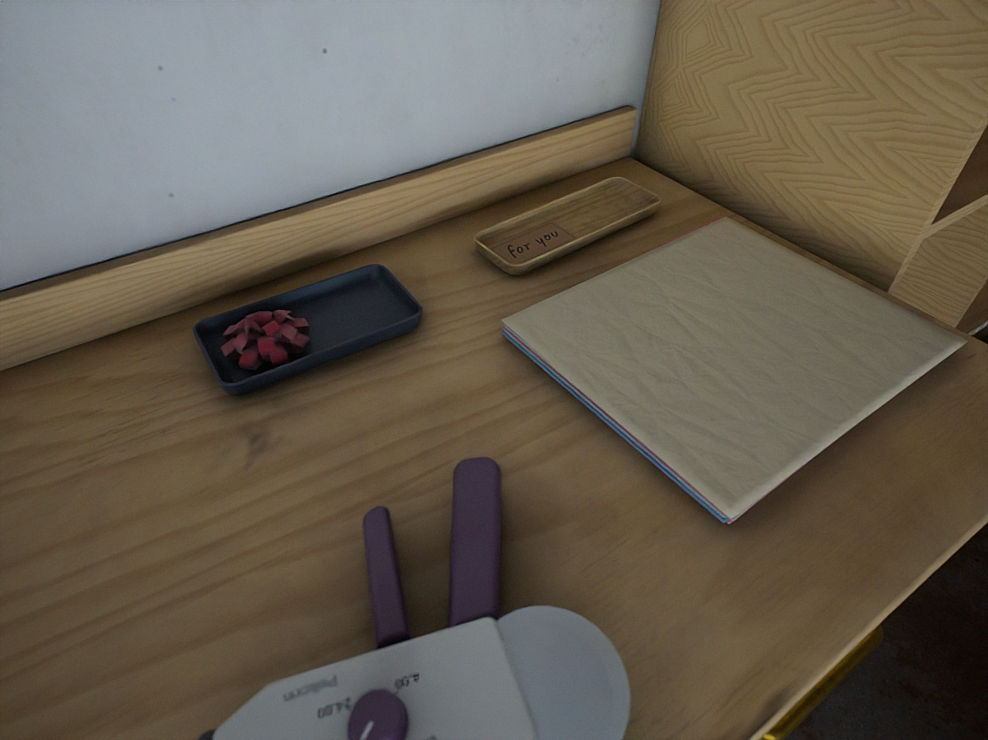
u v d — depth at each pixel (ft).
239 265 1.994
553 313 1.888
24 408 1.681
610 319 1.870
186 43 1.640
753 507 1.480
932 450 1.608
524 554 1.387
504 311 1.988
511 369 1.801
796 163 2.249
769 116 2.263
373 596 1.216
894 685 4.077
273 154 1.923
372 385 1.751
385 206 2.179
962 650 4.243
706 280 2.012
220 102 1.761
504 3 2.081
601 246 2.255
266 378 1.701
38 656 1.232
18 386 1.737
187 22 1.617
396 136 2.124
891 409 1.706
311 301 1.983
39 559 1.375
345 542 1.404
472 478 1.396
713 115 2.445
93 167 1.678
